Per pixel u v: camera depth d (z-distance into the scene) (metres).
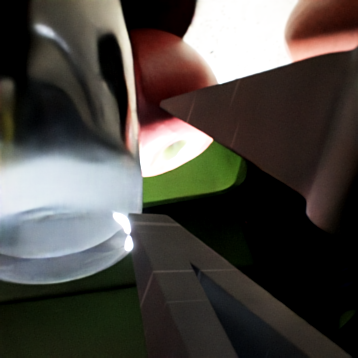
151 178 0.713
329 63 0.074
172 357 0.102
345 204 0.058
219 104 0.099
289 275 2.732
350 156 0.058
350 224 0.058
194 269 0.122
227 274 0.123
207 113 0.103
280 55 0.334
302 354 0.108
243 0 0.293
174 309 0.106
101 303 0.719
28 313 0.699
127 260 0.760
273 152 0.083
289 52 0.284
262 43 0.322
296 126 0.078
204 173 0.722
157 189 0.706
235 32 0.311
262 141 0.086
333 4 0.258
